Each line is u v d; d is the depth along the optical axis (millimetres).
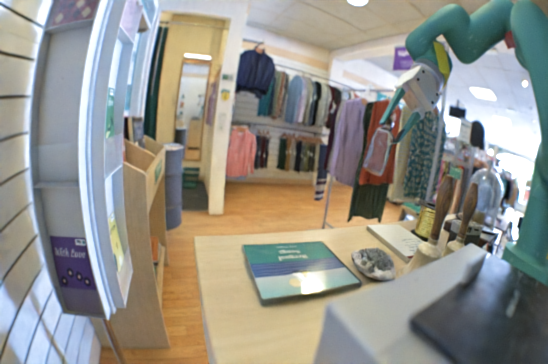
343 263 349
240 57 2749
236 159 3272
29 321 202
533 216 258
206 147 3744
